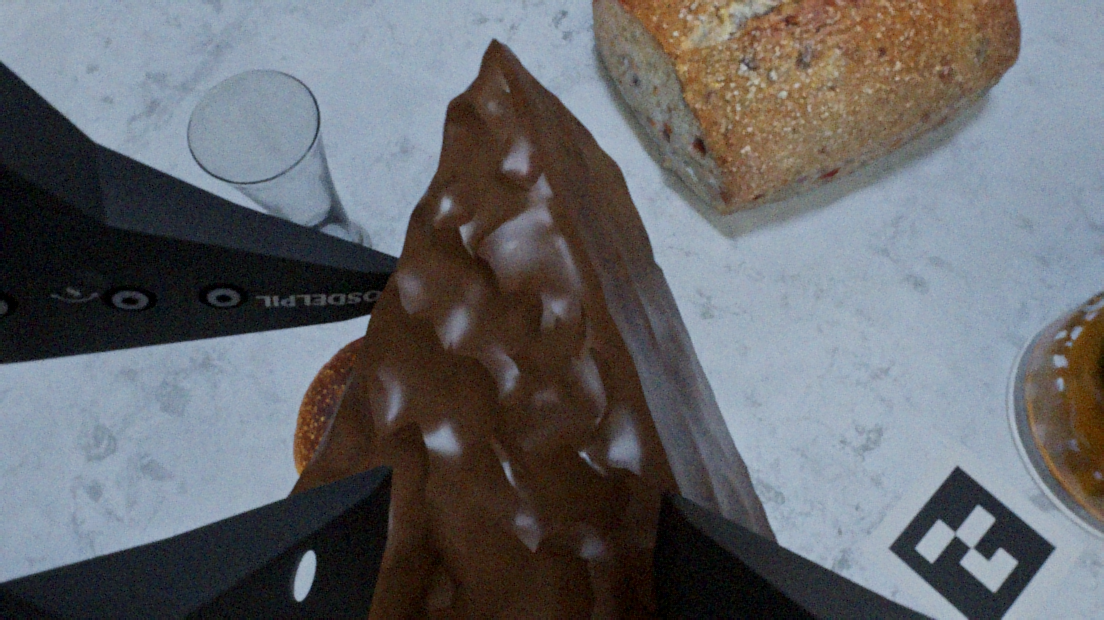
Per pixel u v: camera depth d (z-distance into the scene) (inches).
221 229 5.17
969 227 17.01
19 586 2.04
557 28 19.07
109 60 19.16
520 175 5.06
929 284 16.60
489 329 4.97
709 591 3.18
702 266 16.90
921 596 14.58
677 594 3.51
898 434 15.58
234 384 16.34
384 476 3.72
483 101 5.24
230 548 2.50
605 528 4.41
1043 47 18.46
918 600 14.56
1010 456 15.38
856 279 16.69
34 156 4.43
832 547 14.92
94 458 15.92
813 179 15.86
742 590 2.90
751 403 15.88
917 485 15.24
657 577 3.95
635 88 16.49
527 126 5.16
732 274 16.81
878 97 14.82
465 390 4.97
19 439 16.10
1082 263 16.65
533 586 4.52
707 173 15.77
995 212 17.10
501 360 4.88
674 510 3.73
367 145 18.15
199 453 15.89
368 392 5.14
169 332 5.88
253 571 2.32
